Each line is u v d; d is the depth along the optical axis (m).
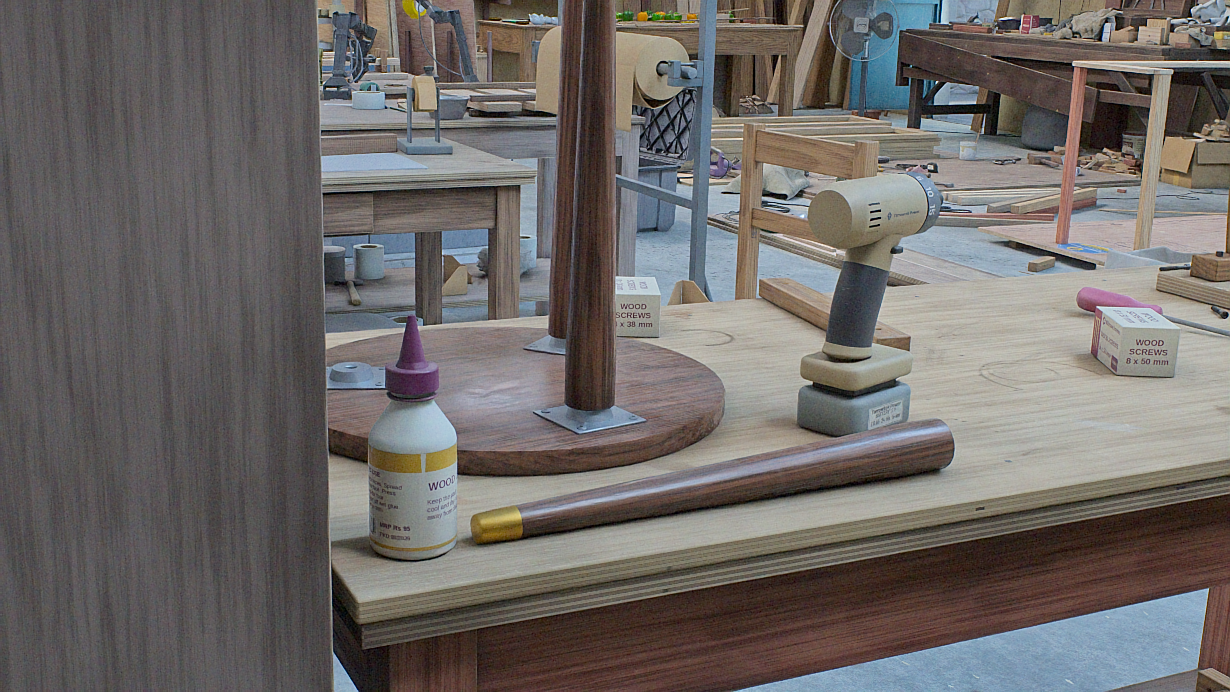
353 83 5.977
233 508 0.853
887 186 1.206
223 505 0.850
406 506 0.940
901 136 9.769
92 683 0.842
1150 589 1.272
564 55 1.338
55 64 0.753
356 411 1.194
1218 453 1.220
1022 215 7.545
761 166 3.434
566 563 0.956
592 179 1.129
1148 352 1.445
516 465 1.112
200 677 0.870
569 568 0.954
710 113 3.445
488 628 0.987
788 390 1.369
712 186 8.551
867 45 12.616
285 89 0.807
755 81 14.328
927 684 2.587
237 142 0.803
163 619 0.851
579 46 1.333
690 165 9.115
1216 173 9.067
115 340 0.800
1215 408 1.350
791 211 7.728
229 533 0.856
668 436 1.169
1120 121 10.983
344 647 1.102
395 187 3.352
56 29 0.749
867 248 1.214
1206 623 2.220
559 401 1.237
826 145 3.205
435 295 4.109
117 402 0.809
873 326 1.233
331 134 4.094
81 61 0.758
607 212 1.138
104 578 0.830
